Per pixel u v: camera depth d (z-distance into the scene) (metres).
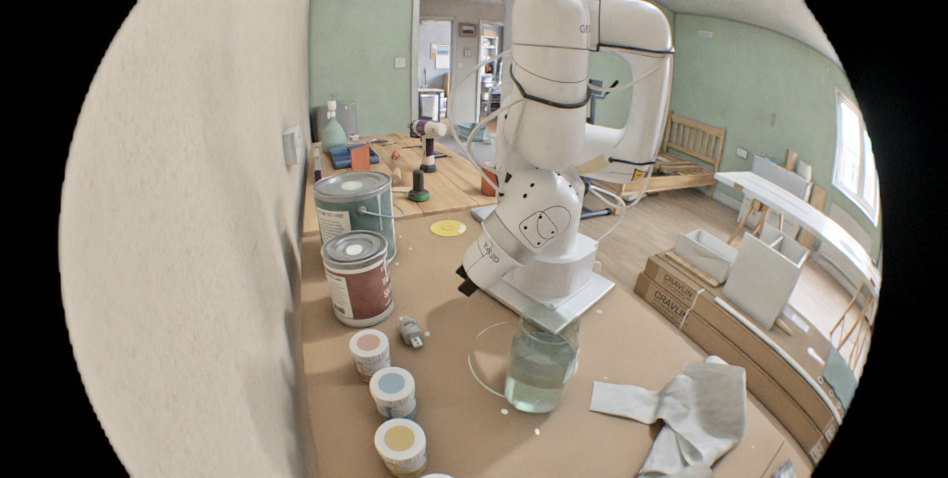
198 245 0.195
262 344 0.319
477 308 0.556
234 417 0.180
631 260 2.183
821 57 1.279
